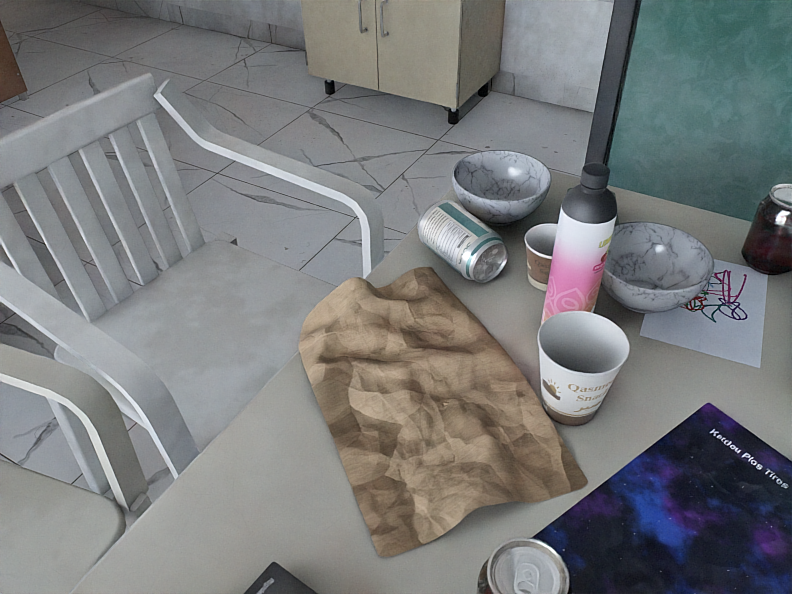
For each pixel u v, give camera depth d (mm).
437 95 2637
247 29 3473
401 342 753
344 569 569
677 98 1199
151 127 1295
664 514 600
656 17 1140
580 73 2735
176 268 1393
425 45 2537
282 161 1276
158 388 909
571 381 620
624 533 587
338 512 609
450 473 623
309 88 3037
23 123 2838
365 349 751
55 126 1143
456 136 2678
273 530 597
